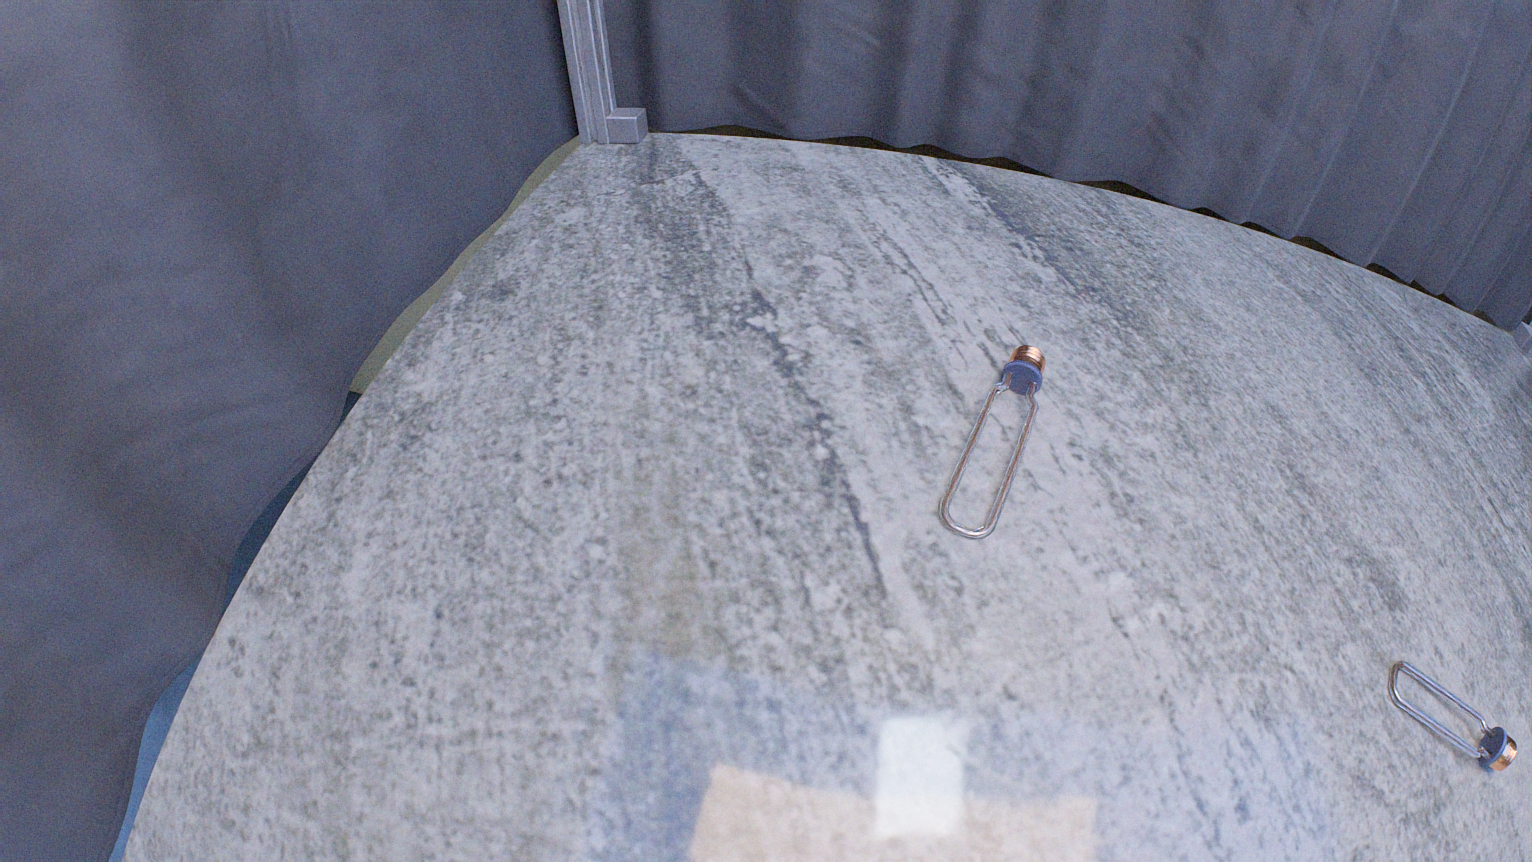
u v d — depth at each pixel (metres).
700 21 0.600
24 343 0.146
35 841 0.101
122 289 0.204
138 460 0.227
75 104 0.142
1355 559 0.286
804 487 0.350
